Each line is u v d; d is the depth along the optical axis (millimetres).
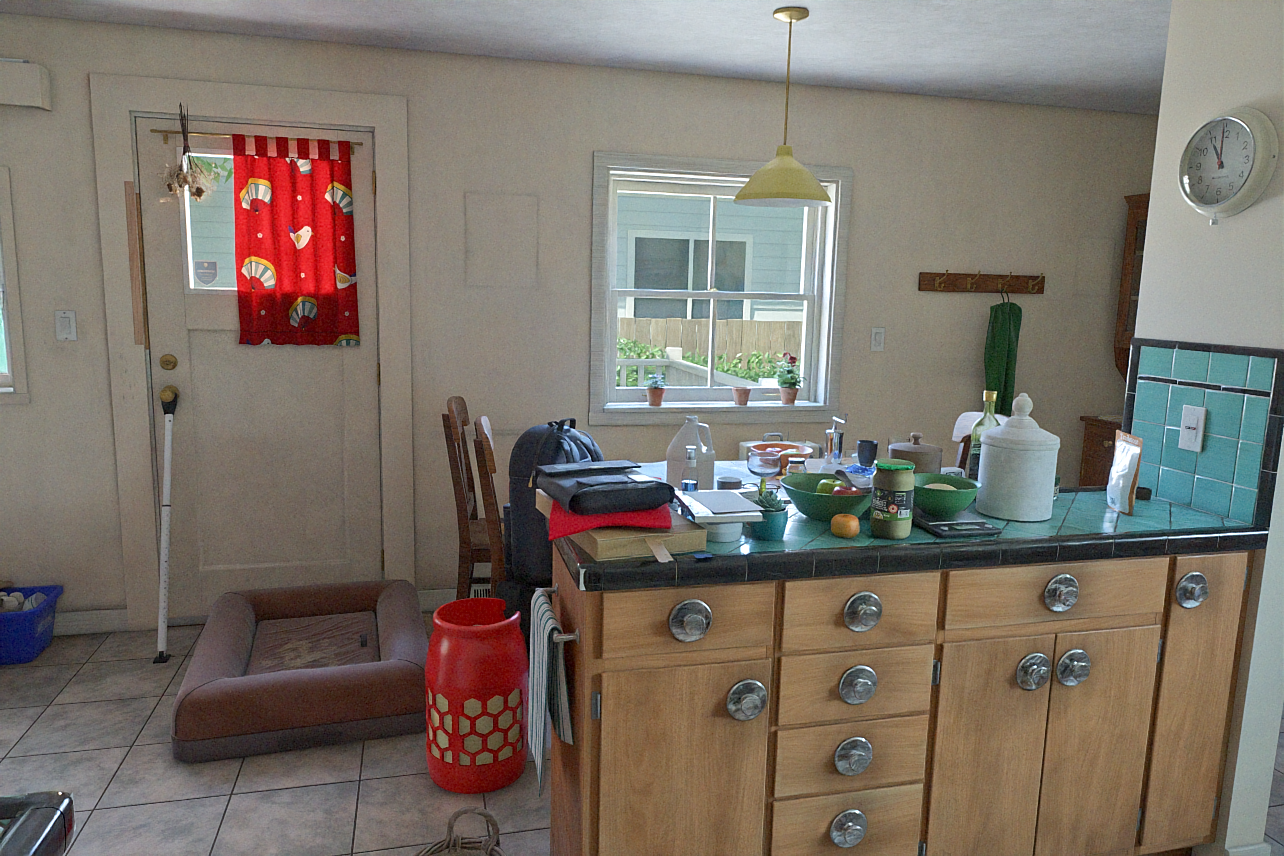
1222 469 2197
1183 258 2309
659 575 1716
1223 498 2195
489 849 1986
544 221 3794
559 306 3867
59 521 3505
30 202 3310
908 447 2183
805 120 4014
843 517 1923
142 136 3369
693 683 1791
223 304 3532
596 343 3920
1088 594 2006
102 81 3293
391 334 3694
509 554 2973
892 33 3166
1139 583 2038
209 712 2642
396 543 3836
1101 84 3847
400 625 3222
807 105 4005
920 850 2012
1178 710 2129
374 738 2811
